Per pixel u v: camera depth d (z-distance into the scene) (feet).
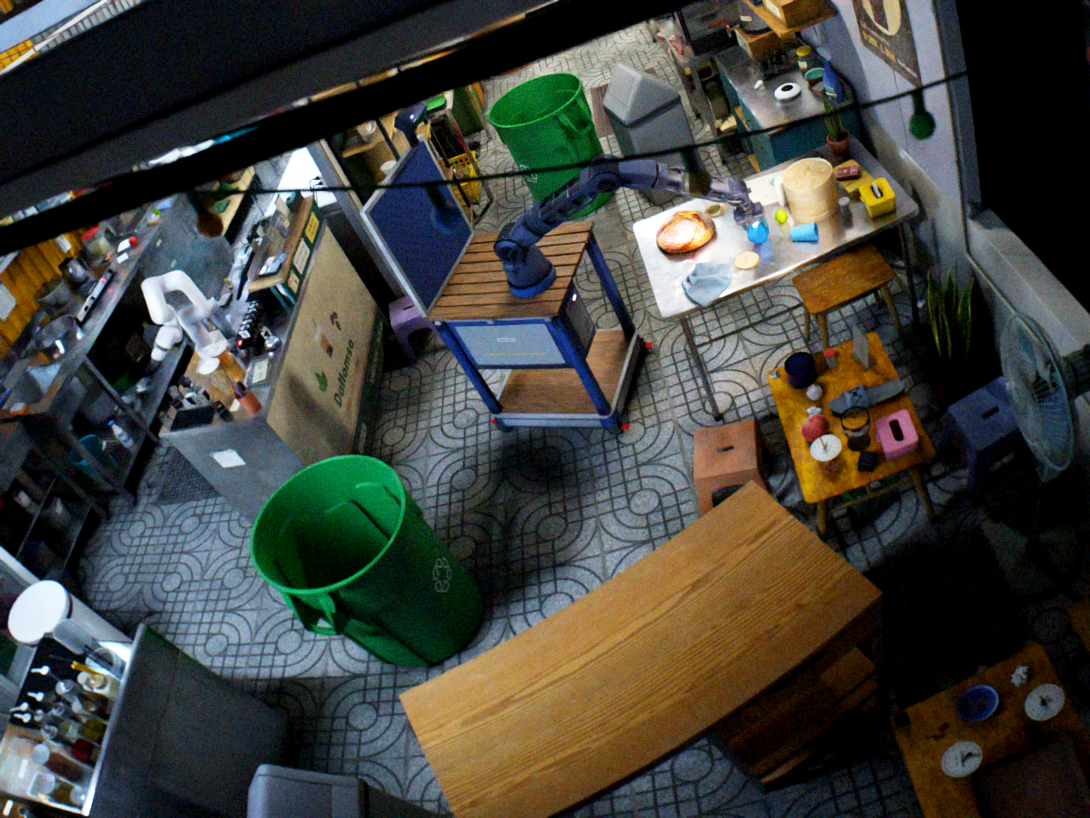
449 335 10.258
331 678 7.486
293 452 9.215
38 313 14.192
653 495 8.868
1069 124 9.479
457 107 21.303
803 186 9.063
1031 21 9.842
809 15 10.546
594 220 15.472
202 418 9.218
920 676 4.945
